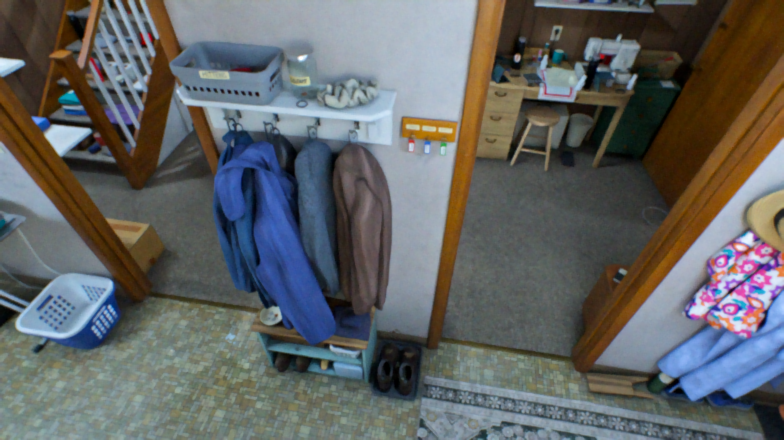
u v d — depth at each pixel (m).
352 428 2.126
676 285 1.708
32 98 3.397
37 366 2.355
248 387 2.272
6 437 2.096
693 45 3.265
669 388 2.204
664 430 2.120
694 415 2.180
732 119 2.683
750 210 1.351
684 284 1.696
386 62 1.229
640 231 3.114
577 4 3.053
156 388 2.266
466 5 1.079
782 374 1.828
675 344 2.009
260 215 1.461
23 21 3.260
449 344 2.459
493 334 2.505
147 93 3.389
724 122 2.749
